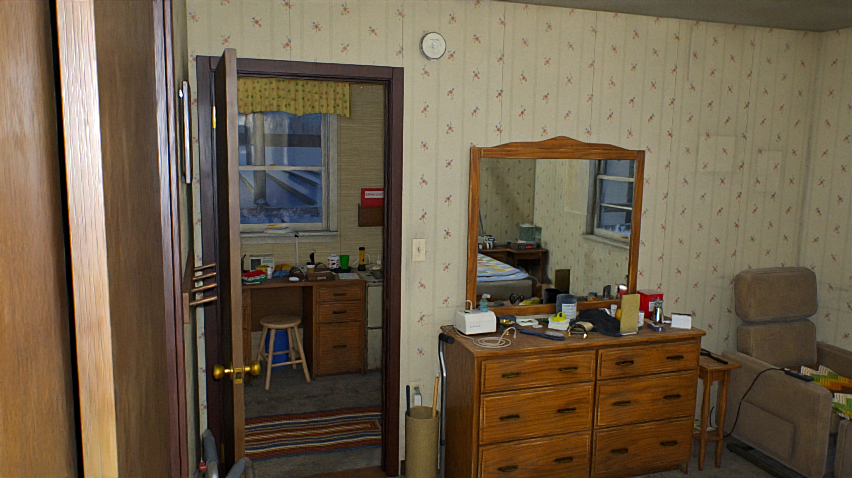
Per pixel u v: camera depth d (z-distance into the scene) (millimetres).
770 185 3942
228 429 2658
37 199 523
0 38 440
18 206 470
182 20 2247
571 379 3114
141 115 947
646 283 3750
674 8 3303
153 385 1012
